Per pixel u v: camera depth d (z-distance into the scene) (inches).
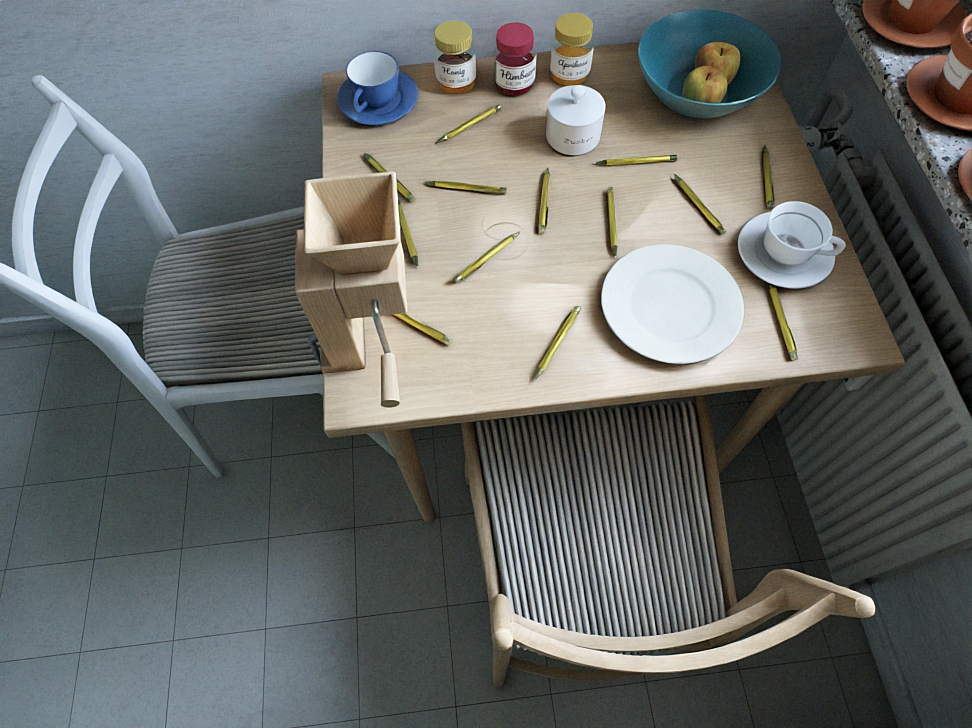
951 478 38.40
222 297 54.23
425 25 46.93
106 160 48.35
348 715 55.49
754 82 44.91
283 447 66.38
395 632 58.35
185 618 59.22
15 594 60.45
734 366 36.89
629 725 54.75
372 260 29.26
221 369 51.10
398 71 44.76
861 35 39.97
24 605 60.00
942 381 38.45
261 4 44.25
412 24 46.75
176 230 62.08
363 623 58.74
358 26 46.41
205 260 55.72
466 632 58.24
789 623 29.42
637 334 37.35
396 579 60.39
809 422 53.75
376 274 30.56
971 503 37.27
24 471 65.77
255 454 66.10
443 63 44.78
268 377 51.31
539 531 45.16
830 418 50.56
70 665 57.66
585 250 40.66
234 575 60.83
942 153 35.30
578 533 45.03
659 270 39.50
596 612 42.64
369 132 45.51
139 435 67.27
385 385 33.25
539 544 44.94
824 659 56.70
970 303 42.25
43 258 63.32
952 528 38.78
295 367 51.01
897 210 44.32
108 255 64.00
